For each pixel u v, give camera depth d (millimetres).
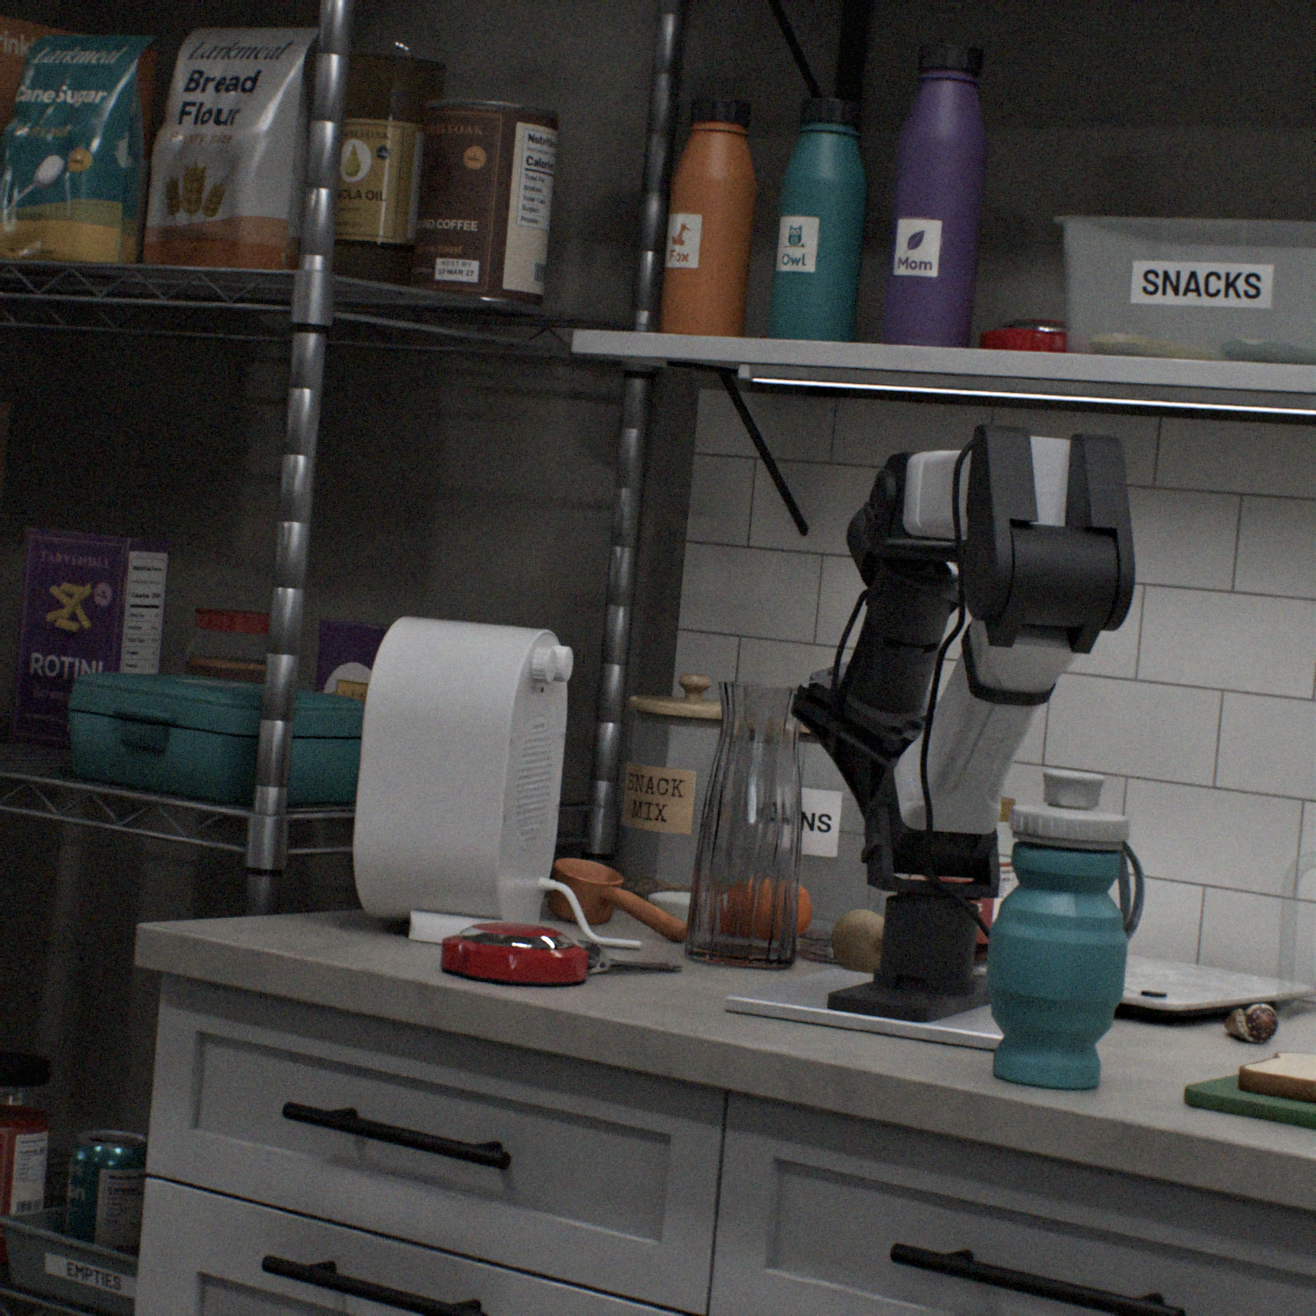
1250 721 2599
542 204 2838
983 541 2108
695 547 2909
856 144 2659
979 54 2591
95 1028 3333
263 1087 2401
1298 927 2572
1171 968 2551
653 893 2714
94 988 3335
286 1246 2374
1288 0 2604
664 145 2893
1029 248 2734
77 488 3364
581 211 3001
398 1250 2314
